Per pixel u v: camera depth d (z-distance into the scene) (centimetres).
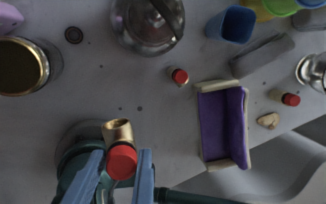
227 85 47.4
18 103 46.7
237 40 44.8
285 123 60.8
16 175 50.3
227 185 75.0
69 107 48.8
